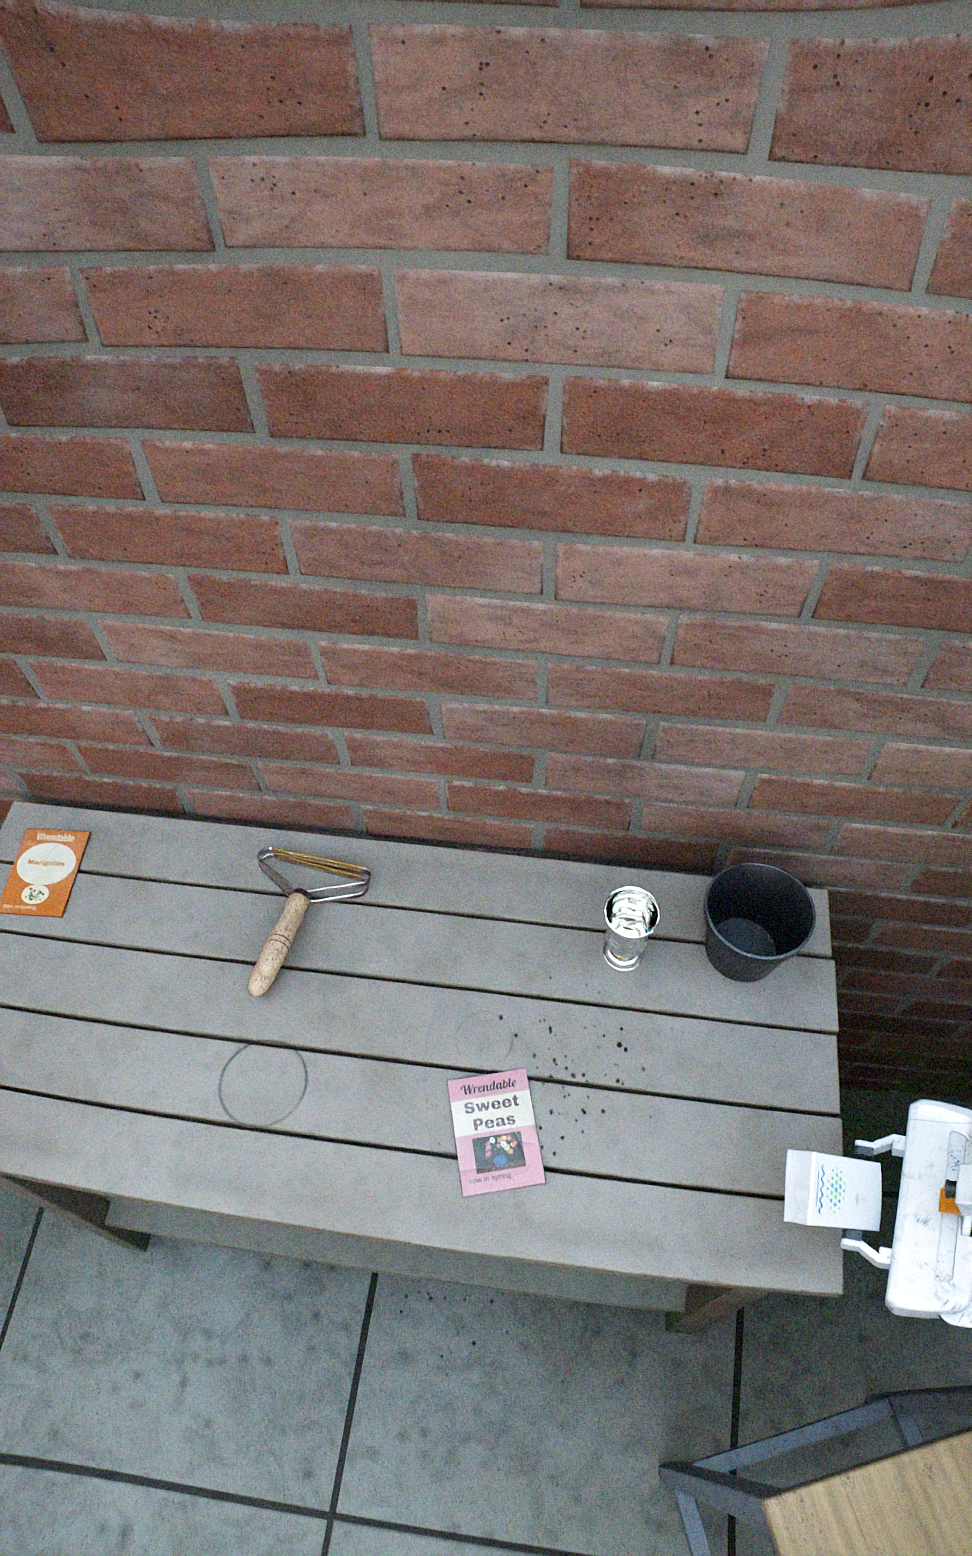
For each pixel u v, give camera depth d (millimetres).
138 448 783
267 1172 1003
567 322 645
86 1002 1110
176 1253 1640
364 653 953
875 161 528
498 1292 1603
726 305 621
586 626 881
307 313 663
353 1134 1023
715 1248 954
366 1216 977
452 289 636
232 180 589
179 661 1005
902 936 1283
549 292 629
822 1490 820
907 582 788
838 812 1068
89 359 714
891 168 530
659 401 684
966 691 883
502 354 671
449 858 1208
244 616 932
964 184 532
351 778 1147
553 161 559
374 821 1218
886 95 500
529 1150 1007
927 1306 815
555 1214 976
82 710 1101
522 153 557
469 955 1135
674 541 790
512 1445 1470
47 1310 1582
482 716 1010
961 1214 843
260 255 633
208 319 675
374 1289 1608
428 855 1211
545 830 1184
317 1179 998
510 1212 978
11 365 723
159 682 1040
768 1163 1000
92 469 804
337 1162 1008
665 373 668
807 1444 1350
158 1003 1108
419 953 1137
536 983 1114
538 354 667
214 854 1217
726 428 694
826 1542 800
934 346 617
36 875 1199
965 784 995
